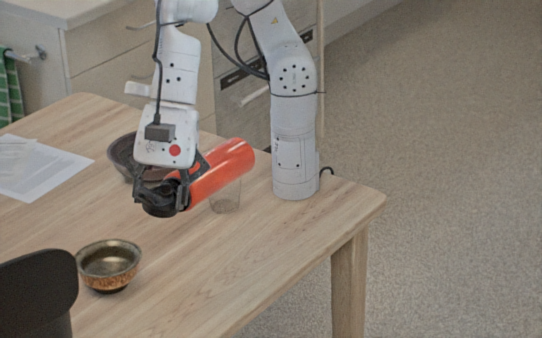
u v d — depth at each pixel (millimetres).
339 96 4419
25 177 2350
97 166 2387
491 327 3060
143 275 2013
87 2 2905
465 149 3993
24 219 2198
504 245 3426
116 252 2012
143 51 3114
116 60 3031
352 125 4187
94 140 2497
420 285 3247
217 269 2024
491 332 3040
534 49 4797
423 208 3635
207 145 2462
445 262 3350
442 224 3544
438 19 5141
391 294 3210
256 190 2278
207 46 3353
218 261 2047
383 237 3484
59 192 2291
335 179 2311
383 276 3292
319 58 3826
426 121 4202
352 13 5003
